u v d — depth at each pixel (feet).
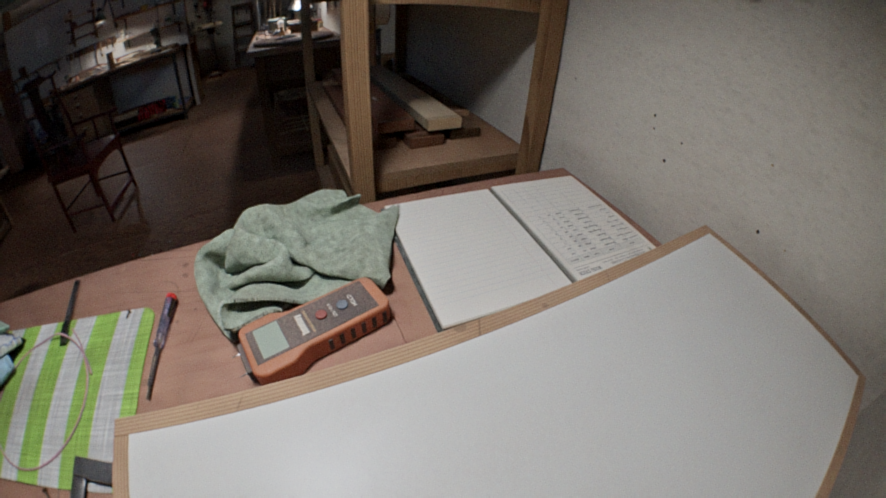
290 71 6.872
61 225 5.997
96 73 8.397
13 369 0.688
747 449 0.553
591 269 1.389
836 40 0.602
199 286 1.085
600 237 1.564
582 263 1.415
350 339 1.097
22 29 5.975
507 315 0.877
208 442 0.551
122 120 10.164
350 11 1.370
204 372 0.956
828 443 0.497
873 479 0.332
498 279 1.335
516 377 0.739
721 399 0.668
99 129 9.692
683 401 0.676
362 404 0.669
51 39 7.325
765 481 0.480
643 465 0.567
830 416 0.558
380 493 0.531
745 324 0.856
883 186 0.589
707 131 1.290
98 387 0.806
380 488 0.539
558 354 0.789
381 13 6.924
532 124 2.240
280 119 9.229
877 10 0.380
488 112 2.949
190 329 1.075
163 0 9.292
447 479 0.561
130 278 1.224
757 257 1.186
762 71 0.951
